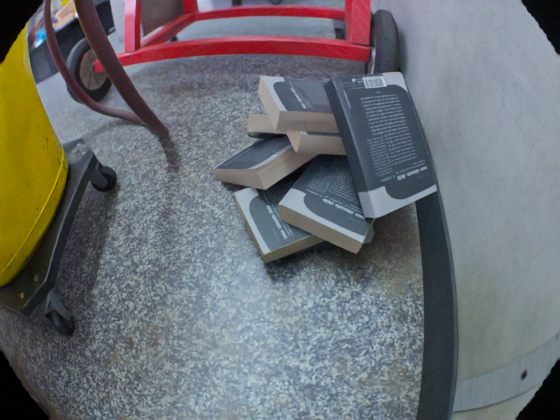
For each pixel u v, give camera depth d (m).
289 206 0.355
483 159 0.248
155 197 0.497
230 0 1.703
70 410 0.232
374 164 0.315
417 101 0.496
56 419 0.196
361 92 0.312
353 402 0.283
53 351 0.298
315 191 0.371
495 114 0.216
